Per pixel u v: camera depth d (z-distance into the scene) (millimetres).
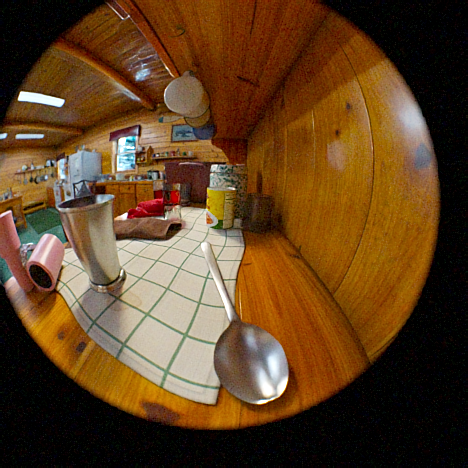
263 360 53
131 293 124
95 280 107
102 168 2934
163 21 68
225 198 313
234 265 199
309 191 207
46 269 60
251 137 782
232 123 643
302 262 192
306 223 212
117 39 439
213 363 52
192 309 117
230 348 70
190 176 590
